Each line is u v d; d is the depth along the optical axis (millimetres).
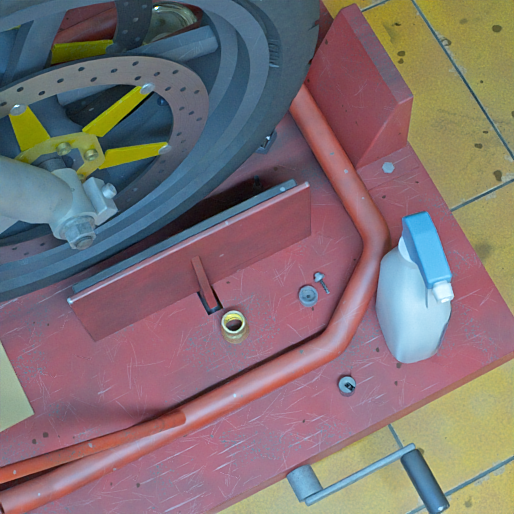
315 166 1409
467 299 1364
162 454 1302
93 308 1239
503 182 1627
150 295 1289
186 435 1309
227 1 971
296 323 1351
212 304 1345
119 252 1303
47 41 962
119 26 1127
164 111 1223
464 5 1710
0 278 1224
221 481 1295
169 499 1287
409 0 1710
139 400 1320
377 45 1313
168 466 1298
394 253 1192
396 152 1412
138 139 1242
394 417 1345
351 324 1312
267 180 1402
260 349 1340
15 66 977
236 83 1147
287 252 1376
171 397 1322
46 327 1342
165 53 1080
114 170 1248
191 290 1340
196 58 1168
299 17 1040
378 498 1493
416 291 1183
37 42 951
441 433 1520
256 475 1298
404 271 1176
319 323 1351
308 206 1289
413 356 1309
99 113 1330
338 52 1355
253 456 1304
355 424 1317
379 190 1401
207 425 1313
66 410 1313
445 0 1711
